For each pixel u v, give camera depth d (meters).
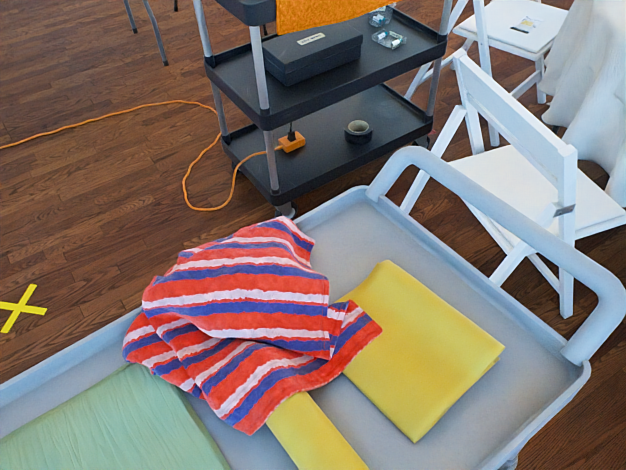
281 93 1.697
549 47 1.967
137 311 0.709
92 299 1.803
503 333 0.692
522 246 1.245
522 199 1.420
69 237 2.004
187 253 0.746
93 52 2.947
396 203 2.054
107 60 2.883
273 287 0.656
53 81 2.758
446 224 1.969
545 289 1.755
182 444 0.605
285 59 1.673
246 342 0.642
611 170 1.528
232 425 0.602
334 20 1.478
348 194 0.848
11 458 0.596
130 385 0.649
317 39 1.750
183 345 0.653
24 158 2.337
